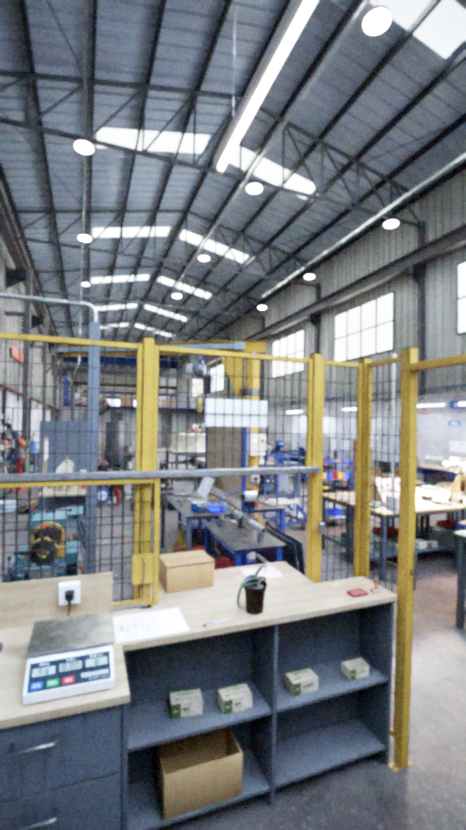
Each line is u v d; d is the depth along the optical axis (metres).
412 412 1.946
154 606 1.792
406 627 1.931
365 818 1.673
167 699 1.789
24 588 1.585
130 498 8.338
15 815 1.098
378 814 1.691
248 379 6.317
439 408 10.085
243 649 1.931
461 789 1.809
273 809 1.715
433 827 1.628
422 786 1.829
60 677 1.190
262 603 1.744
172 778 1.574
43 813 1.125
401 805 1.733
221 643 1.890
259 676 1.862
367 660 2.113
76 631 1.371
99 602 1.689
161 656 1.786
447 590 4.135
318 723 2.087
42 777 1.125
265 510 4.513
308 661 2.064
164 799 1.561
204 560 2.034
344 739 2.005
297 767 1.832
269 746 1.744
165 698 1.791
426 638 3.178
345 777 1.883
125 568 4.647
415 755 2.013
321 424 2.180
